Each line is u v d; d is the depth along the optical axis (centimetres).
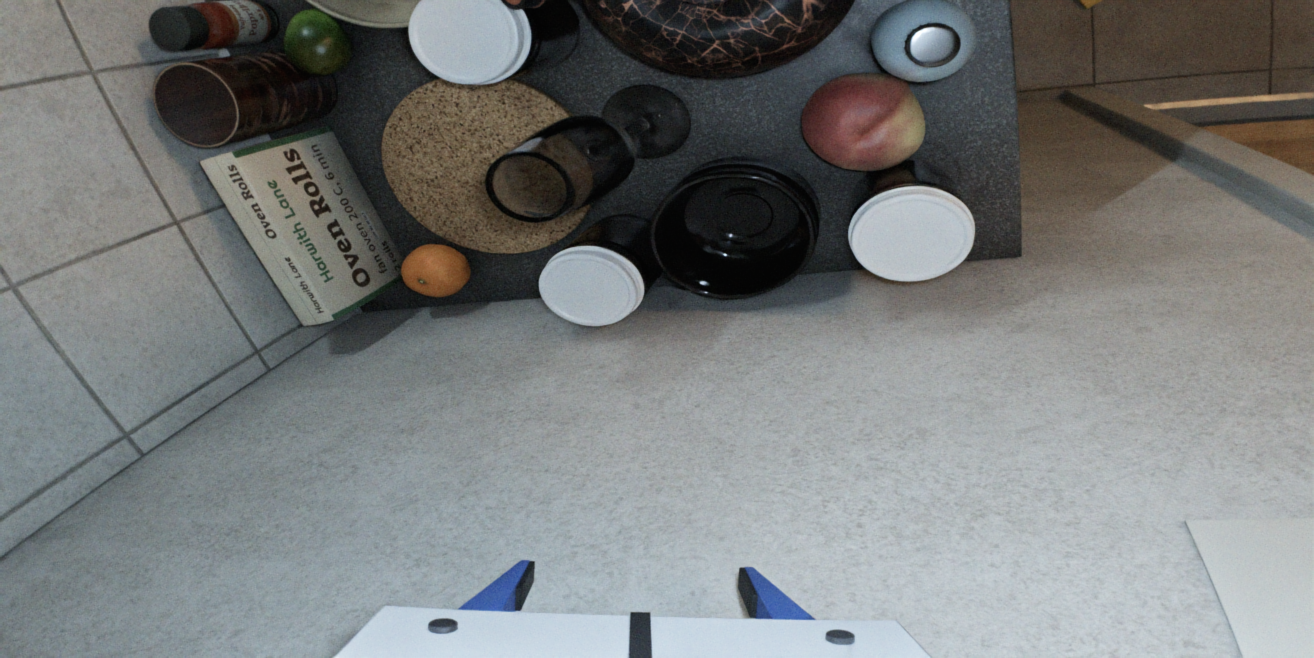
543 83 57.1
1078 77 123.5
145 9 53.2
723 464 38.0
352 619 31.5
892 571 28.7
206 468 48.2
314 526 39.2
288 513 41.0
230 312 60.7
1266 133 121.0
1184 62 117.6
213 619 32.9
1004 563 27.9
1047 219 65.3
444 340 63.6
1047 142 94.8
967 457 34.8
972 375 41.9
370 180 65.8
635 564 31.9
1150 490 30.0
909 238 46.0
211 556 38.0
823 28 42.5
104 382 49.5
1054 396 38.2
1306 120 117.7
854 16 49.4
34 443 44.3
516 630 15.2
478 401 50.6
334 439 49.0
